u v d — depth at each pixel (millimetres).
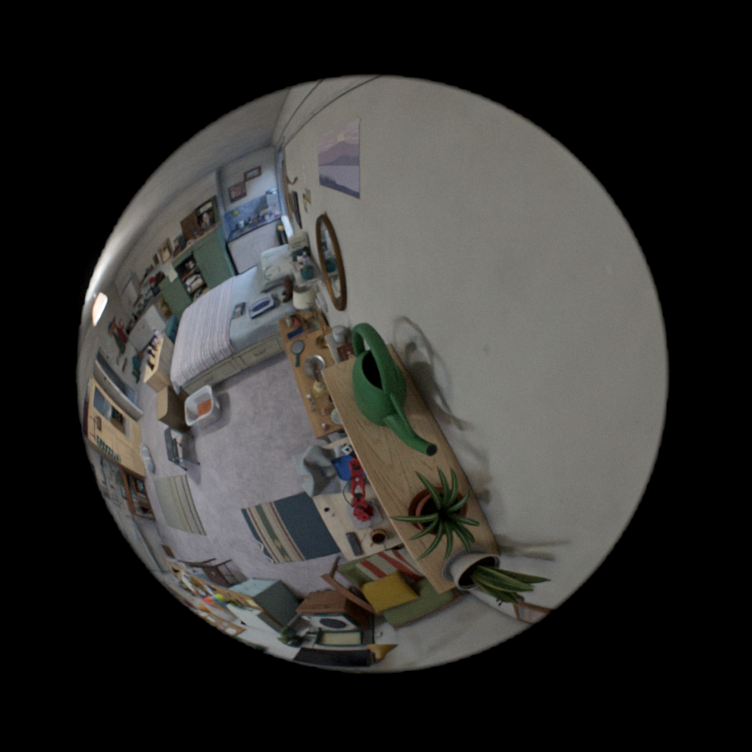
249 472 1705
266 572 1117
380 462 463
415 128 99
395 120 97
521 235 127
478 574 215
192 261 2277
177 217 1157
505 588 98
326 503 1030
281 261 1879
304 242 1234
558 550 95
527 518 222
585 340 104
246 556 1183
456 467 452
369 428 500
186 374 1622
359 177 319
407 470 453
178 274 2005
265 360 2295
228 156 605
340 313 1145
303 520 1526
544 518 174
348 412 517
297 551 1344
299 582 1121
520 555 219
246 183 1827
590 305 84
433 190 193
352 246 571
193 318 1908
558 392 158
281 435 1910
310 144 389
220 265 2535
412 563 923
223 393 2090
